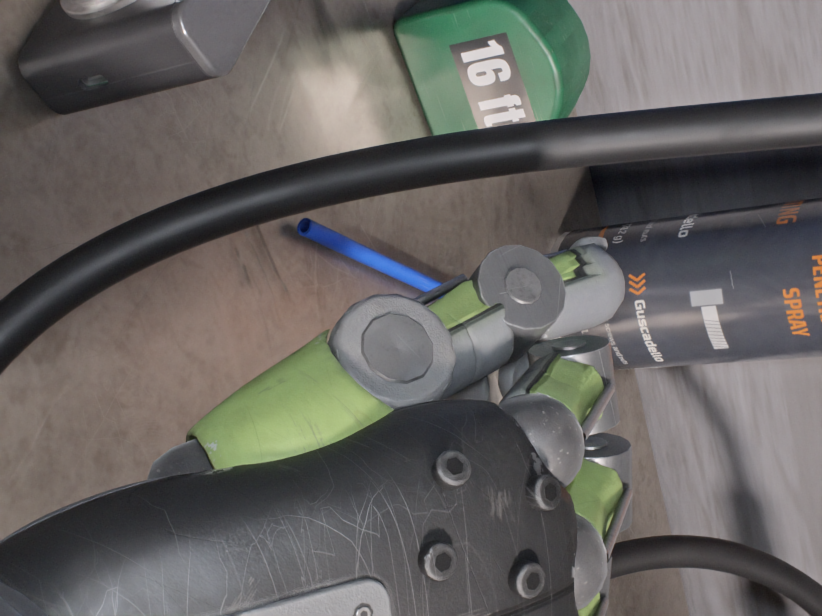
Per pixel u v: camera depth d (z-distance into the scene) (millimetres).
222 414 205
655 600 628
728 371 616
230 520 185
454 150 295
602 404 239
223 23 295
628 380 625
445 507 198
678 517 657
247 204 295
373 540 192
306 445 199
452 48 457
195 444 204
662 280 525
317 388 206
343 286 425
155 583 178
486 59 453
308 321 407
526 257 239
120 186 341
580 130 290
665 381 634
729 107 285
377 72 455
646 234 540
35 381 310
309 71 420
